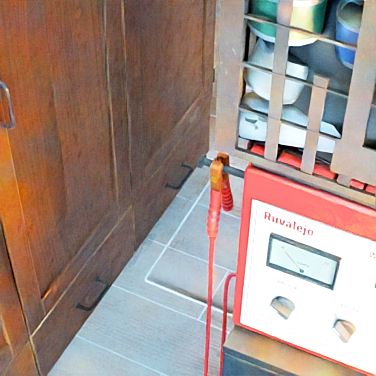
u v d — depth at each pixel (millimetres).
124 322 2201
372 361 1274
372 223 1075
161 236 2421
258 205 1151
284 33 898
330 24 956
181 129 2267
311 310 1256
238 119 1024
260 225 1177
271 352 1359
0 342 1708
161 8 1885
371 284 1152
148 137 2089
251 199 1153
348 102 920
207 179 2590
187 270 2332
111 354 2128
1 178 1480
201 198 2532
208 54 2258
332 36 934
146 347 2146
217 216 1239
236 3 898
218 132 1048
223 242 2408
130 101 1892
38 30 1434
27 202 1620
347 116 934
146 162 2134
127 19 1727
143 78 1933
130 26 1753
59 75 1563
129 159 2012
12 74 1408
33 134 1550
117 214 2054
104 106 1794
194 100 2306
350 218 1088
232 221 2466
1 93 1397
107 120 1833
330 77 946
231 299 2262
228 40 939
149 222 2290
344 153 976
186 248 2390
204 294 2273
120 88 1818
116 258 2152
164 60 2011
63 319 1964
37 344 1871
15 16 1350
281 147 1070
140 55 1872
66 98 1622
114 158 1924
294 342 1334
